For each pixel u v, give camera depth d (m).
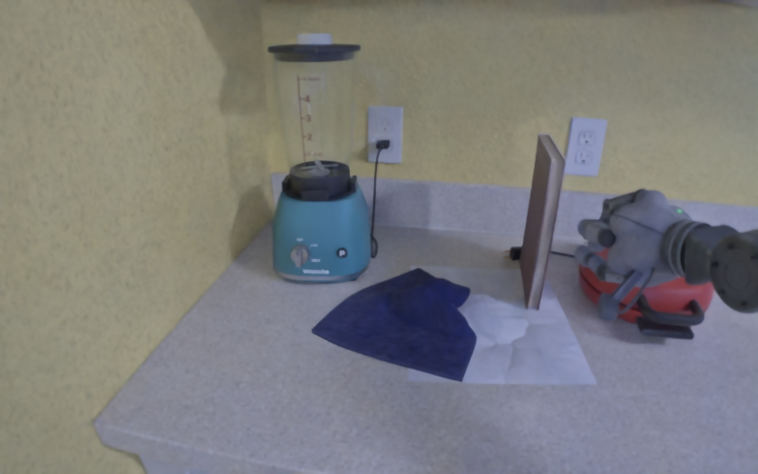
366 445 0.457
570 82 0.803
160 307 0.597
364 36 0.825
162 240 0.593
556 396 0.519
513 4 0.762
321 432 0.472
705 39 0.726
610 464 0.427
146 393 0.510
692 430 0.458
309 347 0.600
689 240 0.383
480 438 0.465
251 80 0.825
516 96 0.830
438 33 0.803
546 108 0.831
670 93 0.778
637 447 0.444
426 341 0.606
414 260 0.824
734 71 0.738
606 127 0.826
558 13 0.755
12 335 0.356
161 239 0.591
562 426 0.477
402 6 0.792
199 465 0.456
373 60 0.842
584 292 0.695
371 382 0.543
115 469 0.500
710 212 0.841
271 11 0.828
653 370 0.553
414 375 0.554
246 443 0.454
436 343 0.603
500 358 0.582
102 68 0.448
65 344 0.424
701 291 0.590
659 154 0.830
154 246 0.576
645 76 0.774
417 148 0.903
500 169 0.895
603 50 0.769
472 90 0.838
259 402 0.508
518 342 0.611
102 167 0.467
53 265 0.405
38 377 0.387
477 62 0.815
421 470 0.430
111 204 0.487
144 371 0.544
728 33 0.712
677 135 0.808
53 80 0.383
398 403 0.512
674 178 0.844
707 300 0.600
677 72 0.760
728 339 0.602
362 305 0.675
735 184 0.826
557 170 0.589
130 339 0.533
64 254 0.420
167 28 0.554
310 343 0.608
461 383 0.542
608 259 0.479
